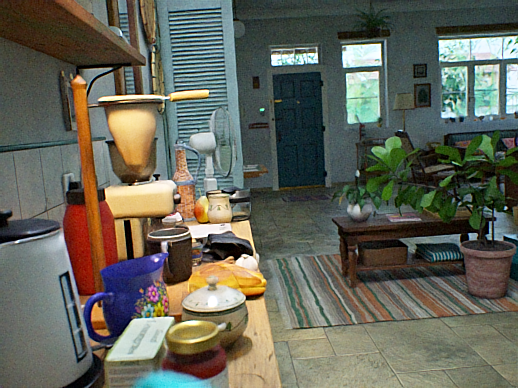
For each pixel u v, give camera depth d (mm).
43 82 1290
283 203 7764
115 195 1175
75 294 646
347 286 3759
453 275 3860
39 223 623
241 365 702
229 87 3591
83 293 1044
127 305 736
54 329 601
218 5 3510
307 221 6277
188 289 957
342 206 7186
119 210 1179
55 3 812
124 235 1190
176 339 540
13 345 574
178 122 3655
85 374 639
